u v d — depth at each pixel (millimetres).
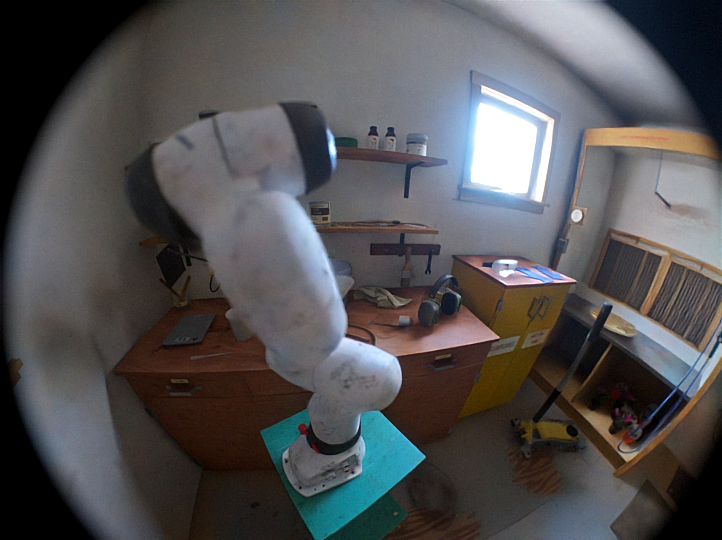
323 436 401
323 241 1043
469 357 867
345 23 597
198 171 139
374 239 1101
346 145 741
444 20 641
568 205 1303
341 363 318
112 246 549
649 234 1008
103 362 478
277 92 693
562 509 748
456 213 1139
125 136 507
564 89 887
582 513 687
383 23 622
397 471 471
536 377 1672
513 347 1105
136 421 571
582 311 1348
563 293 1025
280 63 634
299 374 319
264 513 791
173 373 553
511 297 914
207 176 143
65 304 345
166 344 635
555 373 1602
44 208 240
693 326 709
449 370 874
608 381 1443
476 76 793
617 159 1120
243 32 519
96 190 435
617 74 613
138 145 595
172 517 543
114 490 340
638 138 672
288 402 738
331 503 390
